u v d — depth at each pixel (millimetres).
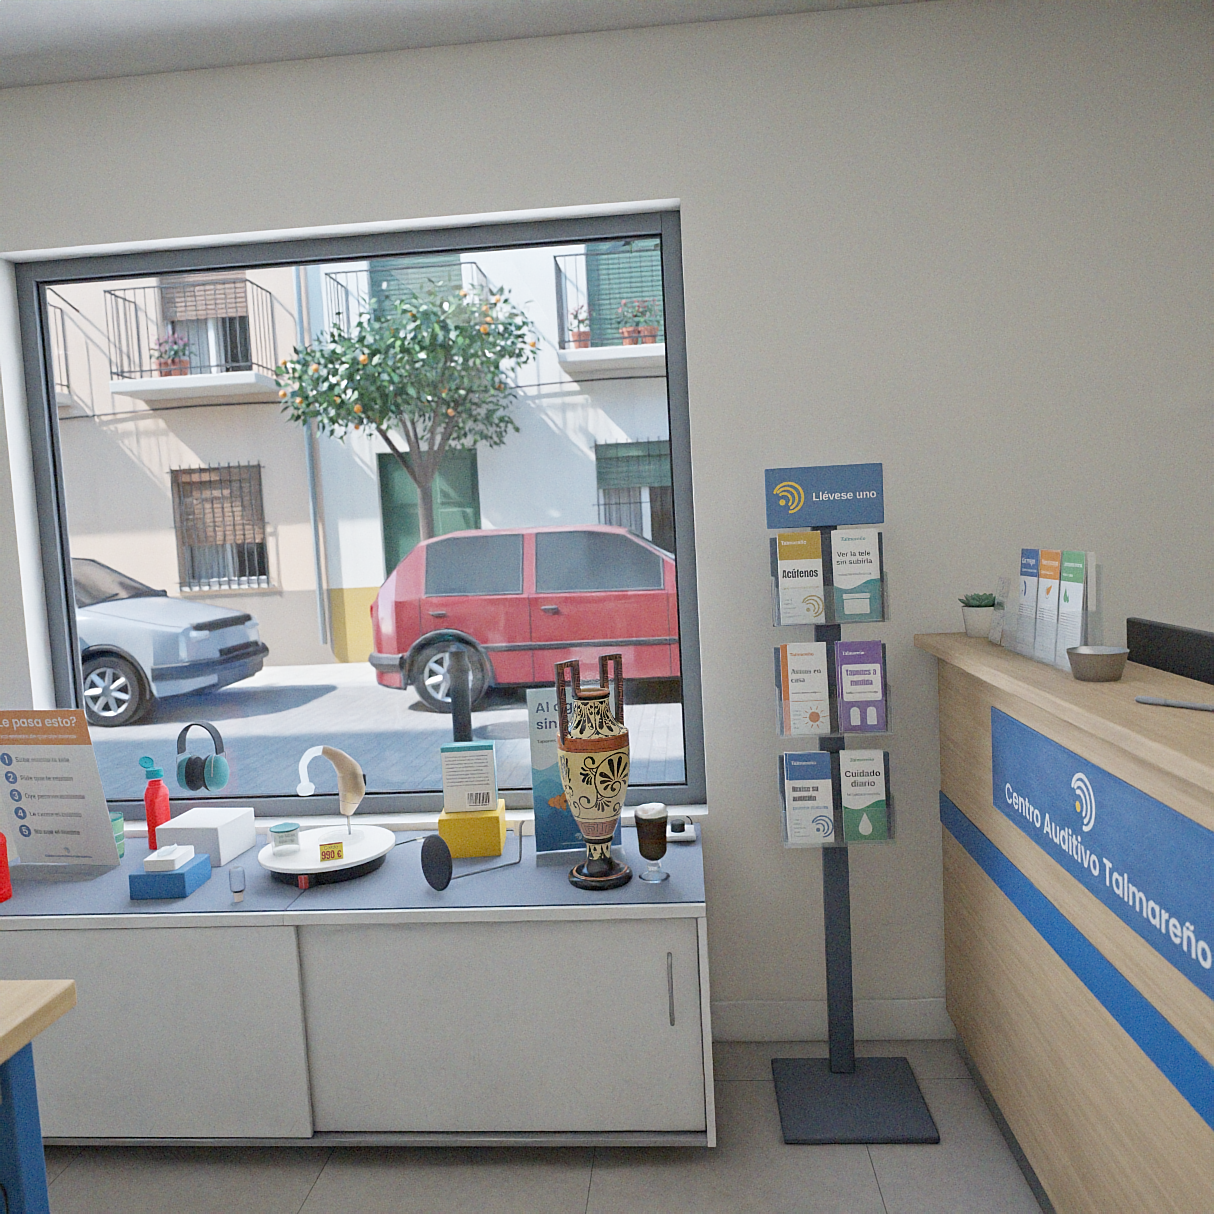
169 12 2178
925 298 2354
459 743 2374
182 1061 2073
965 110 2313
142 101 2459
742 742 2475
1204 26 2258
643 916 1964
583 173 2392
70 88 2471
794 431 2403
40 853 2413
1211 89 2268
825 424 2396
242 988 2049
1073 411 2349
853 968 2500
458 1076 2052
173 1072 2077
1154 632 1810
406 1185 2026
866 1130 2099
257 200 2458
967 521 2389
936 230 2340
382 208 2436
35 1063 2100
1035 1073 1791
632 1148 2111
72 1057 2092
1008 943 1917
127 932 2059
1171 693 1451
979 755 2057
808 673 2213
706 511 2435
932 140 2324
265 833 2591
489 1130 2056
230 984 2050
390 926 2036
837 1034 2317
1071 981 1596
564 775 2058
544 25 2321
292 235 2510
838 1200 1914
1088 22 2276
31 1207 1154
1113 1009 1426
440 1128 2064
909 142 2328
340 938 2047
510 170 2404
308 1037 2070
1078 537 2372
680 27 2347
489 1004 2033
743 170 2362
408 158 2421
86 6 2135
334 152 2433
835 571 2195
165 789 2524
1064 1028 1636
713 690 2470
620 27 2349
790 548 2203
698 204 2377
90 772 2314
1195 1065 1192
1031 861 1764
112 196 2485
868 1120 2134
